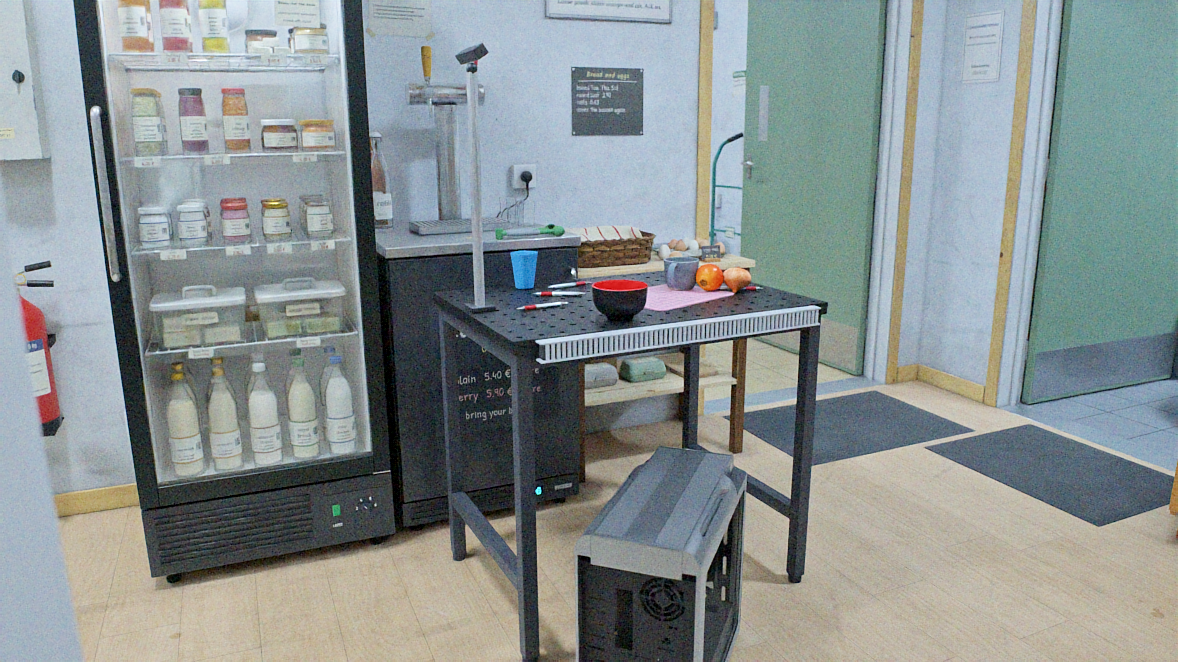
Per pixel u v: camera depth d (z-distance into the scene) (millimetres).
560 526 2598
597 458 3133
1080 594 2171
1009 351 3611
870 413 3586
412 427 2445
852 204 4020
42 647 498
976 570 2306
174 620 2084
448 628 2062
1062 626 2031
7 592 445
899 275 3882
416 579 2290
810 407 2142
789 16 4280
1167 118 3631
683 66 3219
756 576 2296
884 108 3821
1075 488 2812
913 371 4052
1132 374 3910
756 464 3065
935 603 2148
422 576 2306
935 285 3919
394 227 2776
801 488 2188
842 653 1949
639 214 3277
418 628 2062
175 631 2038
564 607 2154
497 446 2570
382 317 2489
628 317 1895
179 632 2034
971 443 3234
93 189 2500
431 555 2421
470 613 2128
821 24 4073
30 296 2489
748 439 3312
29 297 2488
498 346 1830
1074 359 3725
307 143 2235
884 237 3909
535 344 1737
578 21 3011
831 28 4013
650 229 3311
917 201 3849
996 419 3506
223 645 1984
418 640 2013
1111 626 2024
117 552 2423
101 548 2445
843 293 4144
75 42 2398
